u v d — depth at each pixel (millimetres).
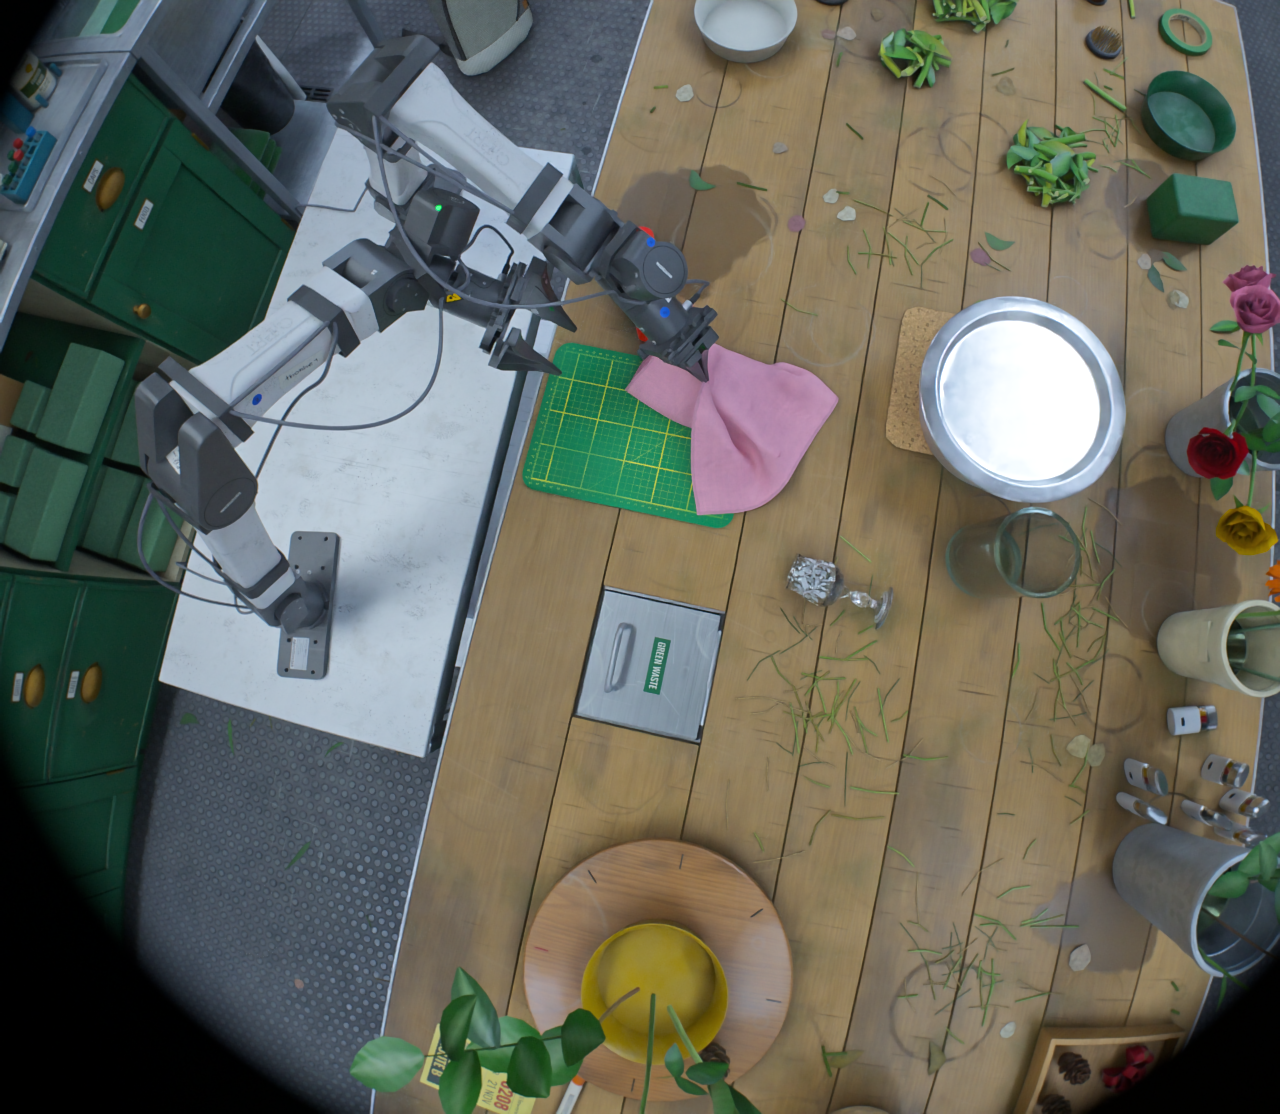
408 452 946
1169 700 853
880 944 786
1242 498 917
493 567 900
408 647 882
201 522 558
